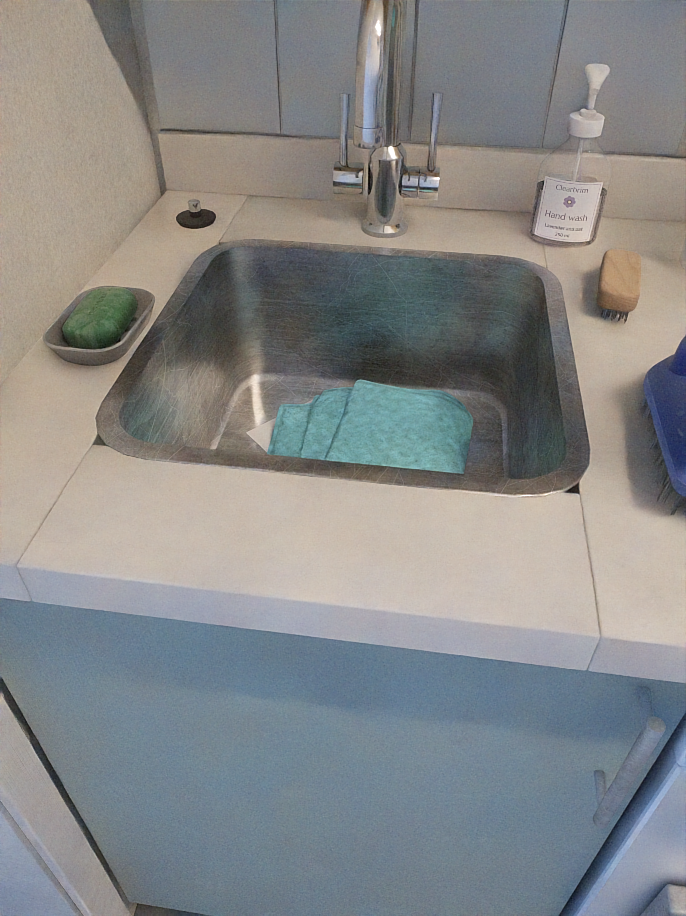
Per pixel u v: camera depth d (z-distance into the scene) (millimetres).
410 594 436
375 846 764
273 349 867
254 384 877
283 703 593
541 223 785
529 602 432
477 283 781
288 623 450
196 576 445
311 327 842
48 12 638
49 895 848
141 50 821
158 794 754
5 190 601
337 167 784
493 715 560
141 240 802
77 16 687
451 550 463
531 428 680
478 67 778
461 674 529
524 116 803
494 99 796
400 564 454
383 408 768
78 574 448
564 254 783
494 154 826
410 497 499
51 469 518
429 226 835
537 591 438
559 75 772
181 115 855
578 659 432
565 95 783
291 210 867
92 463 523
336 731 612
